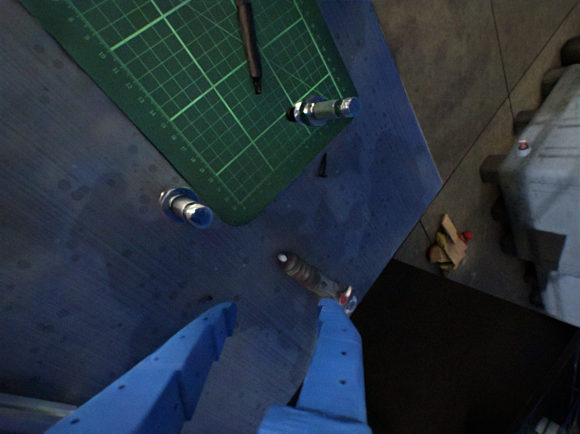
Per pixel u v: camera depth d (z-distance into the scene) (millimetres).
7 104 168
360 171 330
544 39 2422
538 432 743
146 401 69
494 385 743
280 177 271
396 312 1033
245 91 239
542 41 2410
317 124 237
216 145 234
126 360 227
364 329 983
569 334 847
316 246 313
